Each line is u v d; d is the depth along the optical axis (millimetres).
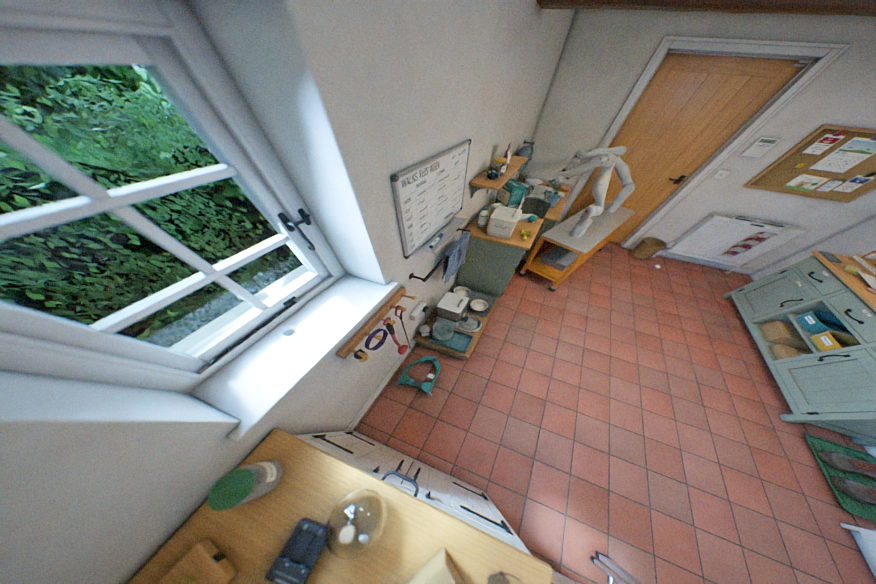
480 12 689
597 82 1881
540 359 1788
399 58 509
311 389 803
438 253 1367
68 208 354
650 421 1512
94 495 371
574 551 1087
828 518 1219
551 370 1729
